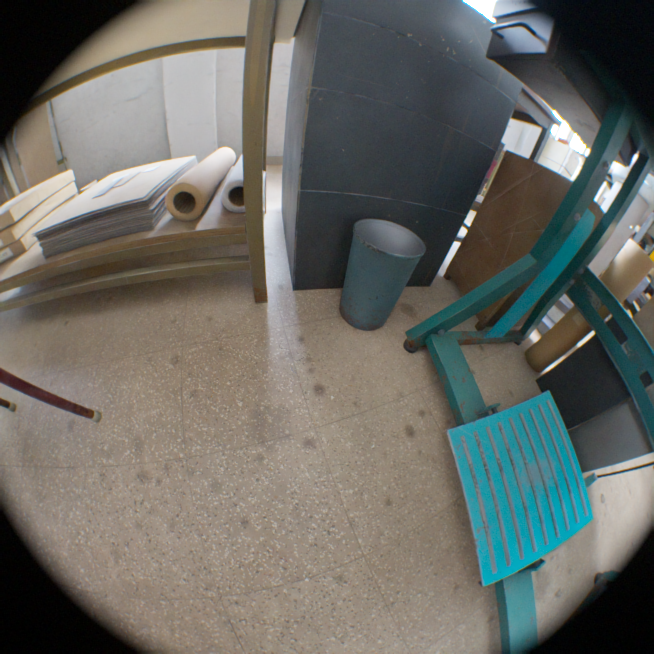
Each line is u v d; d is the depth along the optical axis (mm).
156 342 435
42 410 240
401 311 627
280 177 1347
